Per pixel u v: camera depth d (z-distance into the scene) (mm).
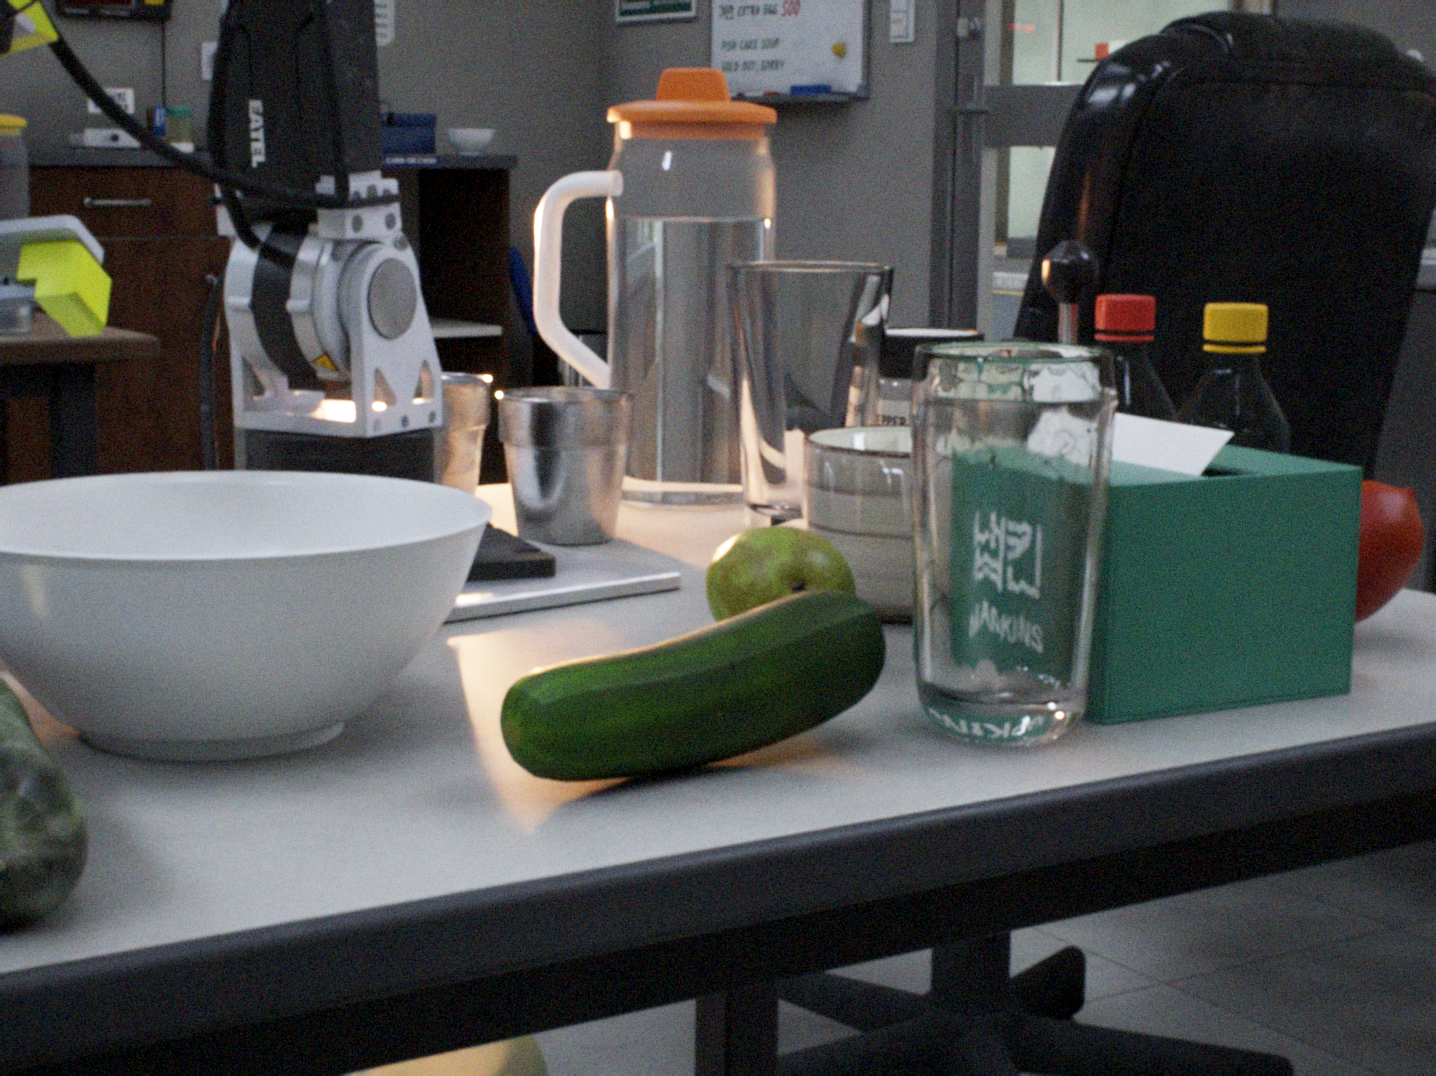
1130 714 891
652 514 1384
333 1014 716
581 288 6331
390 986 665
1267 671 921
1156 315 1970
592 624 1062
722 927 727
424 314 1133
